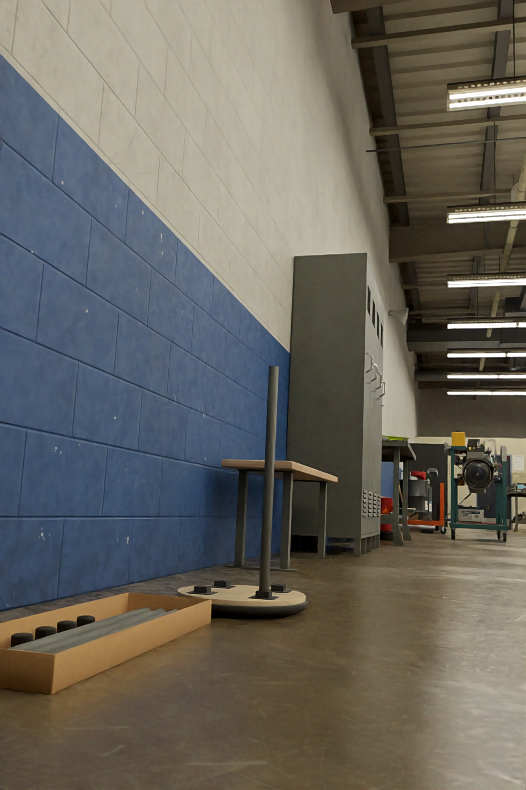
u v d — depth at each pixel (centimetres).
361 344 422.1
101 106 197.3
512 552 540.1
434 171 1017.9
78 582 185.6
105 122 199.6
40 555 168.2
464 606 199.9
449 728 84.3
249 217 344.4
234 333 320.7
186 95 261.2
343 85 651.4
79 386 185.8
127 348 213.6
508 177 1035.0
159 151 236.9
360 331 423.7
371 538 489.0
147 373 227.8
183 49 258.1
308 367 428.0
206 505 284.0
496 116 827.5
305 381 426.9
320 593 214.9
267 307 379.2
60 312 176.6
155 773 66.0
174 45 249.7
